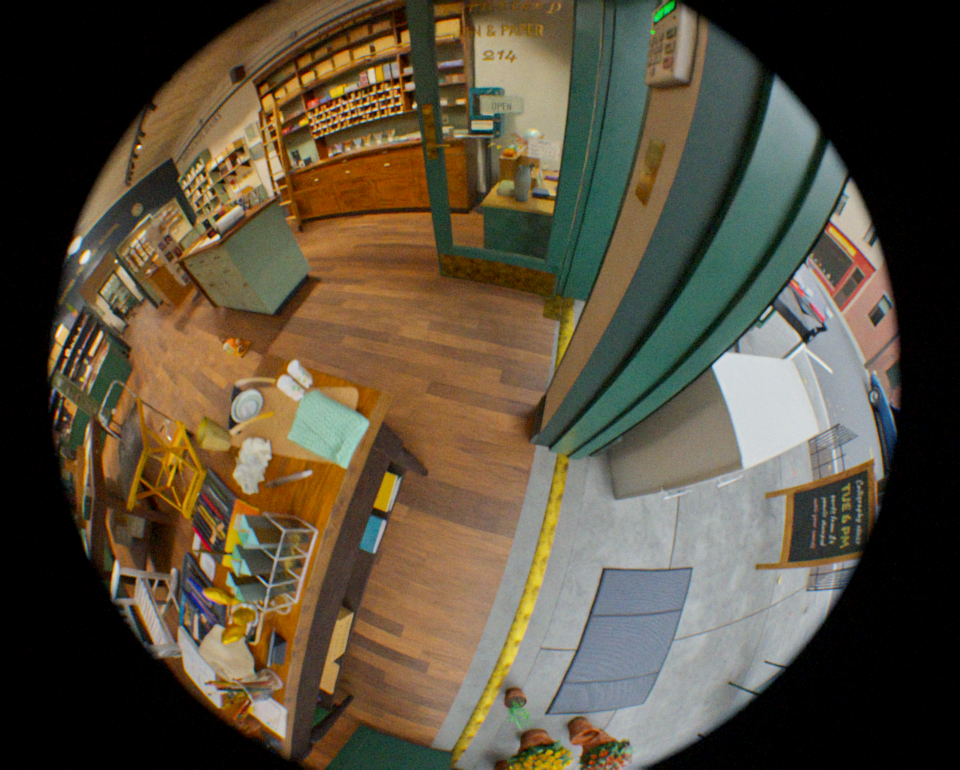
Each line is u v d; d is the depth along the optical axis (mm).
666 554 816
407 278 1853
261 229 1248
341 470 406
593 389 639
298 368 456
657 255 284
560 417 844
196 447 1121
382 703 441
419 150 1825
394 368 1424
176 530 739
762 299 207
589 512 989
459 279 1814
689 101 92
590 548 899
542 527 971
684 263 271
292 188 2302
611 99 535
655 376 481
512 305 1653
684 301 305
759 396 433
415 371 1409
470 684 553
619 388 564
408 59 1072
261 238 1283
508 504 1037
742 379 466
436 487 1085
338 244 2302
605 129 682
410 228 2328
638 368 480
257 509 348
